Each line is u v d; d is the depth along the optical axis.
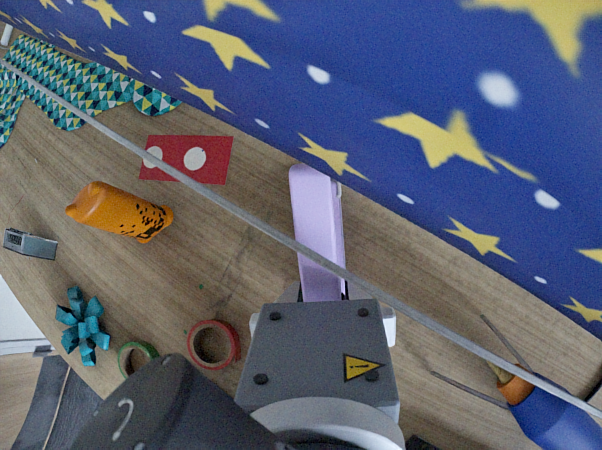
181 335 0.314
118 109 0.361
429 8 0.058
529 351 0.274
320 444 0.116
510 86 0.060
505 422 0.266
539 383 0.108
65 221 0.349
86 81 0.374
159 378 0.082
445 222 0.135
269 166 0.328
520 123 0.064
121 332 0.322
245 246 0.319
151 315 0.321
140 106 0.351
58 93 0.380
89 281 0.334
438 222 0.141
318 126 0.117
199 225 0.328
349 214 0.313
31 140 0.379
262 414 0.129
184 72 0.135
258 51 0.093
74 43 0.179
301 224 0.241
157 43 0.117
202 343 0.311
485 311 0.286
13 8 0.166
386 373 0.149
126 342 0.320
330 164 0.151
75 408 1.238
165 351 0.314
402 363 0.289
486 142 0.075
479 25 0.055
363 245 0.307
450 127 0.078
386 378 0.146
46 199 0.358
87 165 0.355
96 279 0.334
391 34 0.066
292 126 0.132
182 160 0.339
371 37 0.069
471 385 0.278
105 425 0.077
